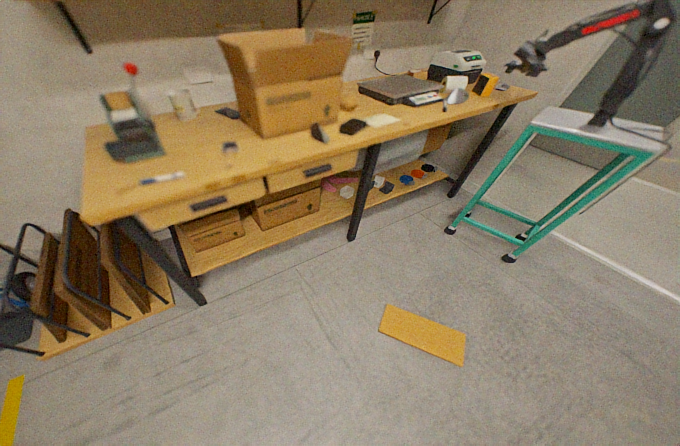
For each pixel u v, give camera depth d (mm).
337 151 934
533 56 1019
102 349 1216
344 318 1317
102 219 683
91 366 1162
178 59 1072
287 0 1106
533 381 1101
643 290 1418
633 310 1333
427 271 1526
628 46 1887
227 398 1067
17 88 910
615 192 2076
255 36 942
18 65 872
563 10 1256
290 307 1365
